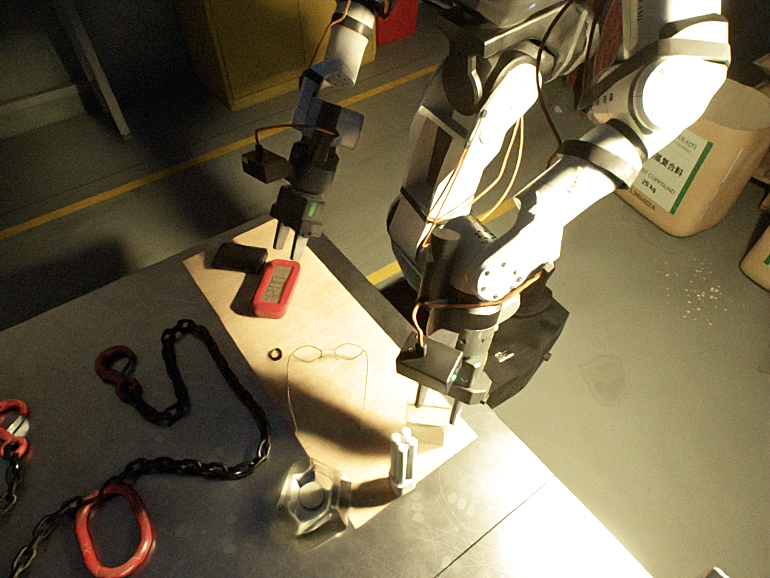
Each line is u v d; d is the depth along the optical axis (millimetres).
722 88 1883
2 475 818
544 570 711
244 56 2506
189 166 2366
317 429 850
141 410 864
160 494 791
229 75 2520
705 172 1769
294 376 917
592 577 704
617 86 583
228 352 955
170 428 860
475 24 835
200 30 2460
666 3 540
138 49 2649
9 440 837
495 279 601
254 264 1075
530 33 847
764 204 2053
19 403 883
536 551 726
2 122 2504
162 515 771
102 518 771
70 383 922
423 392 766
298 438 841
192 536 751
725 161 1717
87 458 831
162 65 2763
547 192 605
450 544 734
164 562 730
